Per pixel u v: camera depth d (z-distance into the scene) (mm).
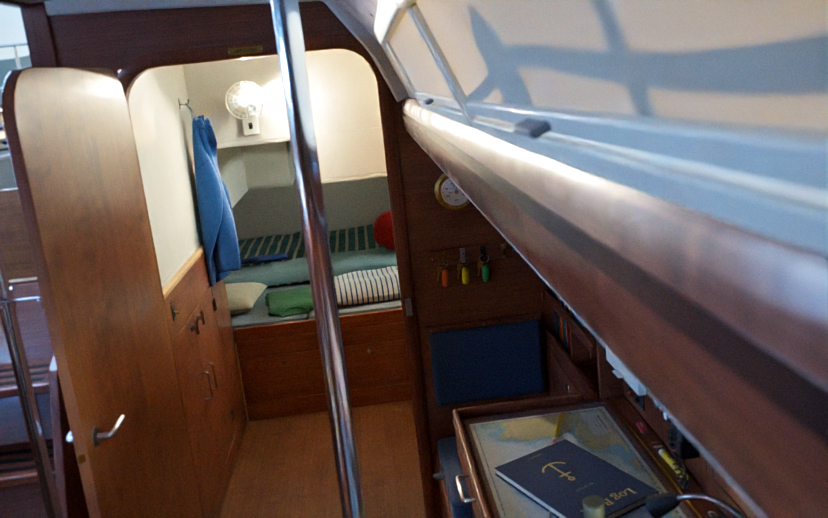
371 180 5975
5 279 1734
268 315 4142
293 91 819
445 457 2599
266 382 4100
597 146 407
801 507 222
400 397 4180
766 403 231
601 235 399
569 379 2435
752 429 244
